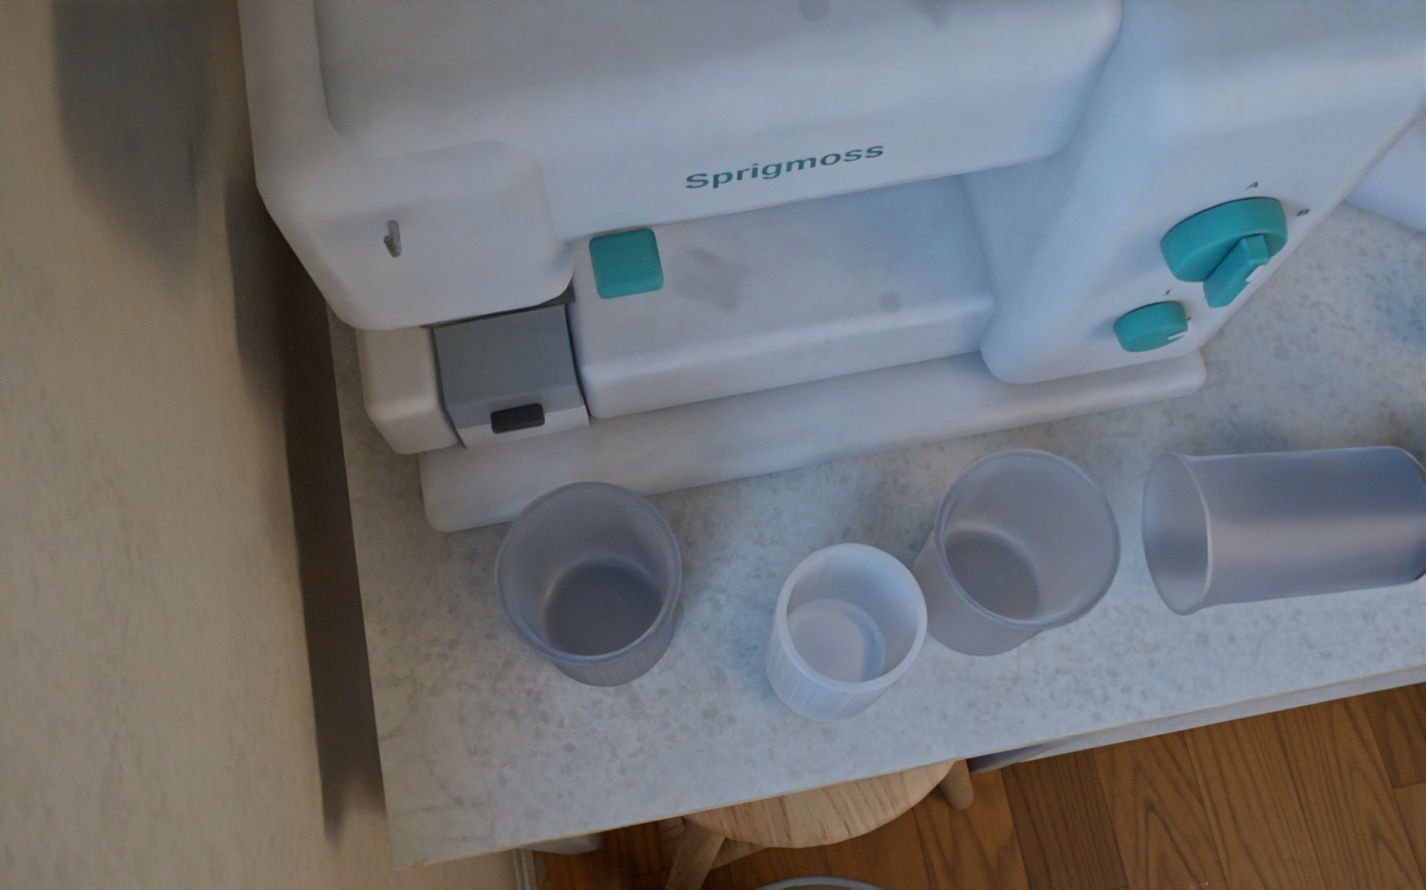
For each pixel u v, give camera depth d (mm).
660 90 421
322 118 420
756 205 486
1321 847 1359
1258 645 658
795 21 425
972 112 449
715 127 431
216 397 608
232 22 772
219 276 649
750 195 475
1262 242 478
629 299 611
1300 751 1387
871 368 659
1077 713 648
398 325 509
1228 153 446
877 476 682
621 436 659
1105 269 525
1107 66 441
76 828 393
